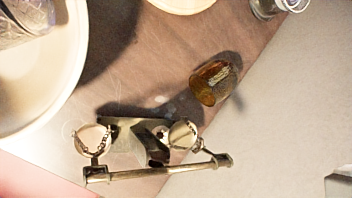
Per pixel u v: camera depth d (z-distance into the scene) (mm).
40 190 640
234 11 374
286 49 385
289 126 301
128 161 422
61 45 249
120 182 434
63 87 236
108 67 333
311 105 285
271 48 426
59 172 372
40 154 345
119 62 337
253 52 431
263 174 299
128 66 346
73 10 207
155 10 321
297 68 340
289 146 285
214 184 369
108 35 311
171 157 459
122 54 333
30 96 262
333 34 307
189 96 416
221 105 455
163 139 433
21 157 332
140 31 328
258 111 369
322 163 235
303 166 254
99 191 423
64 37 240
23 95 264
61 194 676
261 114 360
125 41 326
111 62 332
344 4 315
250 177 316
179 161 472
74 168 381
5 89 265
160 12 326
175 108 415
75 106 338
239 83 458
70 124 347
